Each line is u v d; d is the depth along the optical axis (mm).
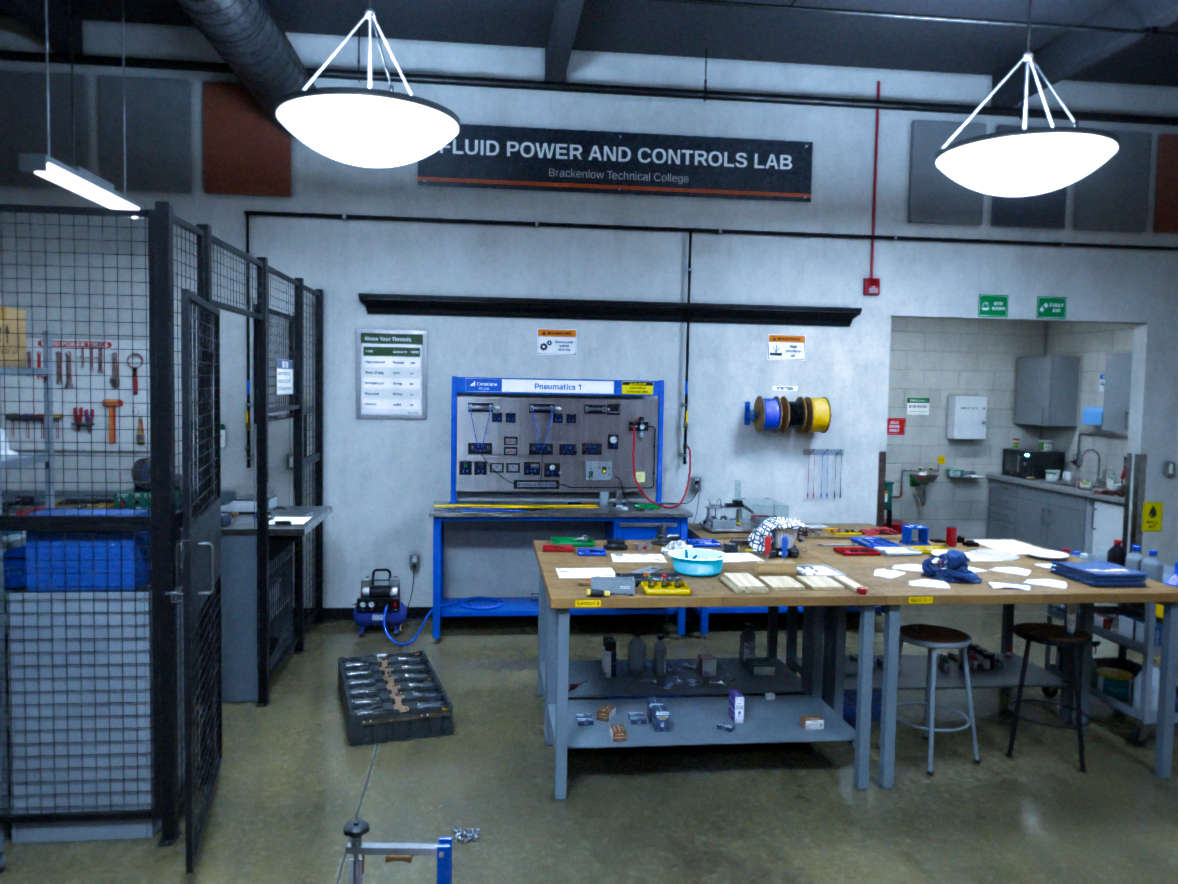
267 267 4800
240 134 6294
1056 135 4535
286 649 5527
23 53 5937
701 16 5931
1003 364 9589
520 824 3627
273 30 4823
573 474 6590
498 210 6578
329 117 4219
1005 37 6189
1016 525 9156
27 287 6244
